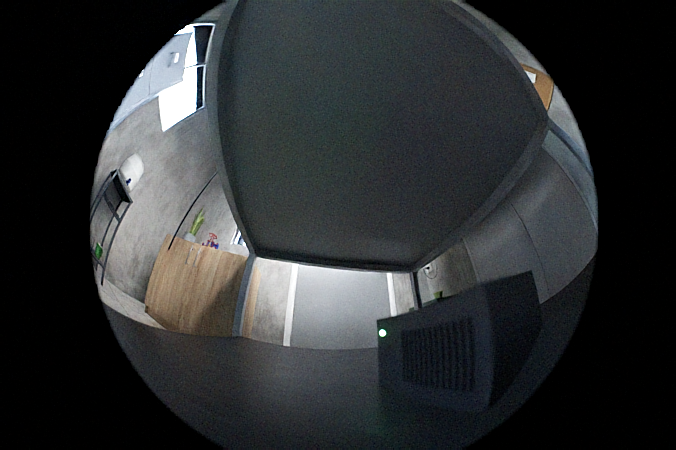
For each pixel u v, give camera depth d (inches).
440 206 26.21
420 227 31.32
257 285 47.05
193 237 42.26
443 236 34.20
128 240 15.59
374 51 8.75
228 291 32.26
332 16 5.04
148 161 21.39
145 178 22.21
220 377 4.12
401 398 4.55
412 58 8.74
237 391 3.49
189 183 52.92
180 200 48.28
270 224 30.66
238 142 16.46
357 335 47.11
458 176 20.59
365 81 11.74
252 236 33.97
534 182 14.72
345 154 19.19
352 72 10.95
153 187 28.11
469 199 24.27
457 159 18.24
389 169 20.82
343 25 6.15
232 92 10.78
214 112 10.90
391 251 39.29
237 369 6.61
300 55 8.98
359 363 15.24
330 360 17.18
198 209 57.75
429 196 24.44
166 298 21.76
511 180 17.27
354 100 13.60
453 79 9.46
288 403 3.99
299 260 40.26
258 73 9.80
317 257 41.85
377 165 20.40
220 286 32.12
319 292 53.99
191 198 57.15
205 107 43.69
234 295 32.29
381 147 18.22
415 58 8.66
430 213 27.81
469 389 2.05
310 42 7.79
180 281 27.20
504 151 14.85
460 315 4.36
